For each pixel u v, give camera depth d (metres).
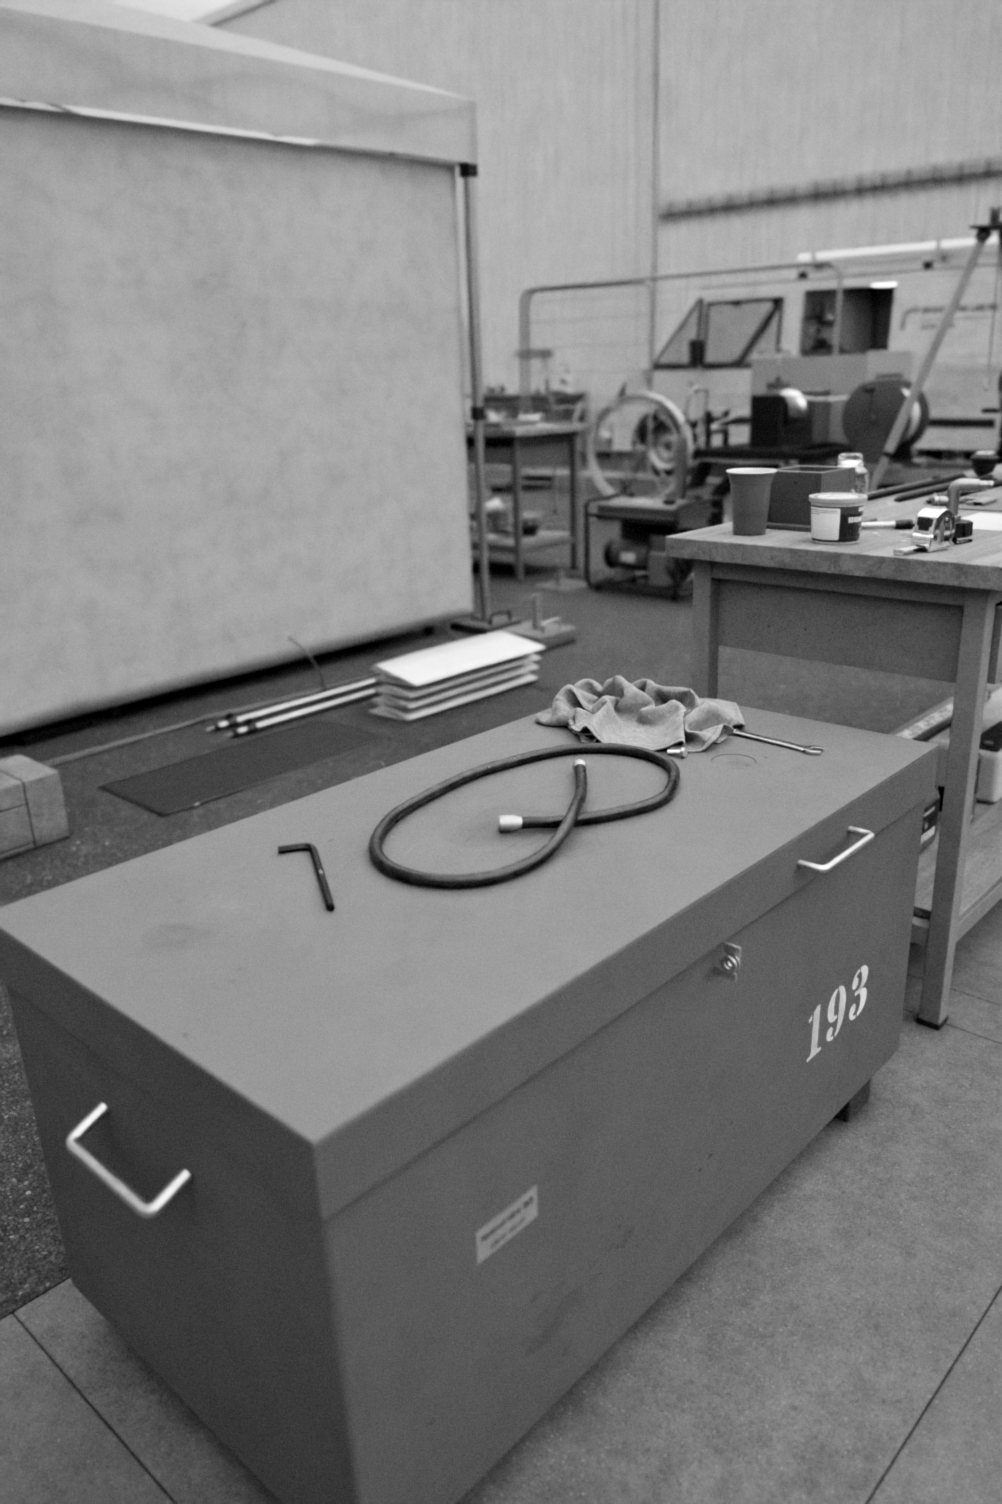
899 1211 1.624
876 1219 1.611
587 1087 1.155
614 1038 1.175
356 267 4.478
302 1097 0.913
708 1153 1.404
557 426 6.500
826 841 1.454
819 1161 1.735
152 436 3.979
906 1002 2.156
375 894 1.268
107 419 3.841
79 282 3.668
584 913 1.206
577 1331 1.249
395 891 1.274
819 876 1.479
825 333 11.272
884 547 1.928
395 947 1.149
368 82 4.257
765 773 1.597
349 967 1.113
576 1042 1.107
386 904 1.243
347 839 1.421
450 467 5.092
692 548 2.099
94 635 3.975
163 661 4.203
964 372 9.711
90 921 1.227
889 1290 1.485
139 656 4.125
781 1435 1.286
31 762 3.105
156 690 4.208
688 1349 1.408
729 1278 1.517
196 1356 1.192
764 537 2.080
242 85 3.875
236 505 4.298
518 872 1.290
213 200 3.958
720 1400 1.335
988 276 9.431
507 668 4.424
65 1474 1.266
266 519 4.413
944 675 1.907
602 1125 1.194
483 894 1.259
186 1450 1.293
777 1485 1.227
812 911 1.486
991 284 9.422
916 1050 2.005
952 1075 1.930
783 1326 1.436
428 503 5.038
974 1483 1.217
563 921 1.190
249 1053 0.976
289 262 4.243
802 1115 1.612
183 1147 1.055
